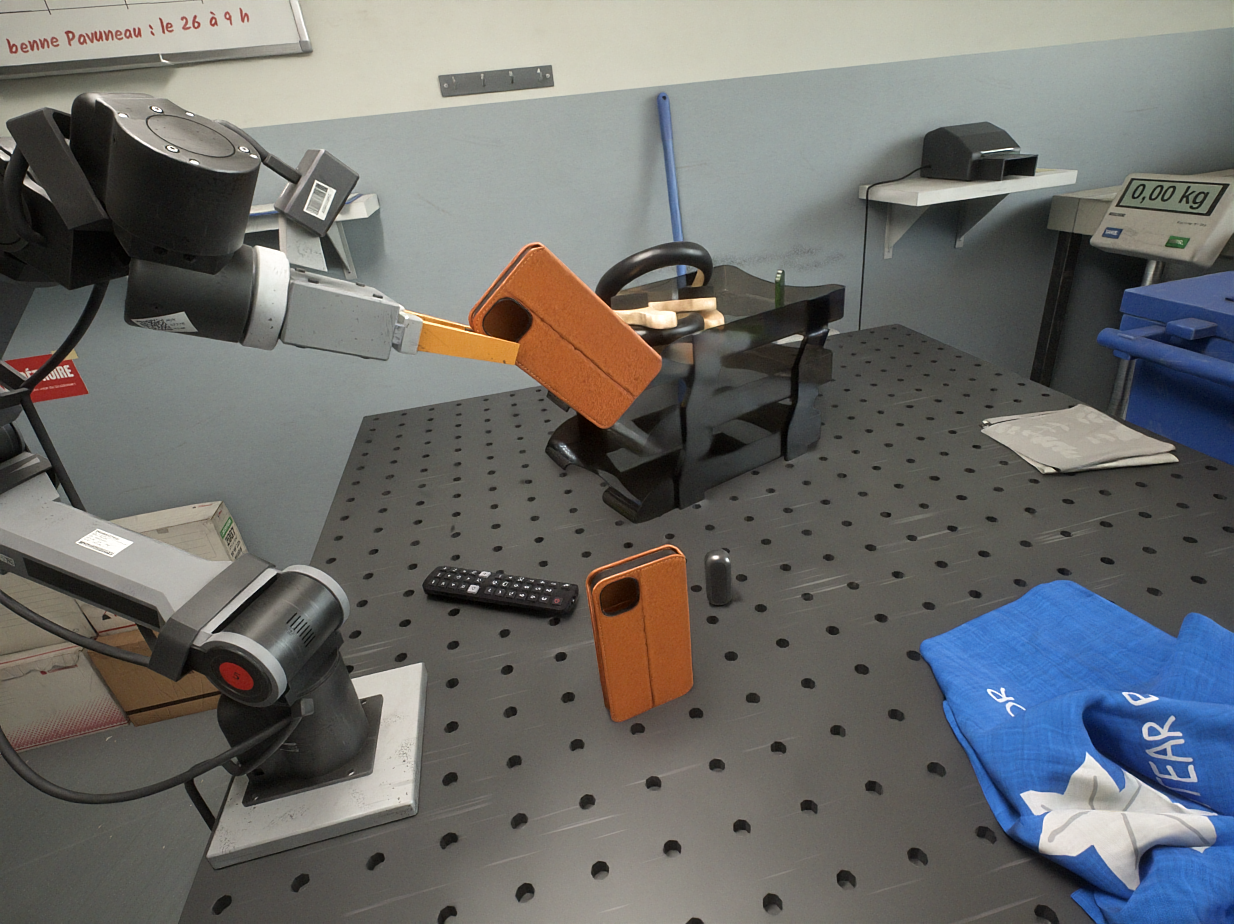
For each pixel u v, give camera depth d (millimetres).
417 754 508
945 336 1880
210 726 1569
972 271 1808
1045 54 1594
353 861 450
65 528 469
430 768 511
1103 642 553
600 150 1452
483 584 682
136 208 293
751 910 398
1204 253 1286
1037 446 846
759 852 428
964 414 967
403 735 522
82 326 423
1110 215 1465
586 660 597
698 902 405
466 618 666
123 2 1153
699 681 562
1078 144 1718
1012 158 1401
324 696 470
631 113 1434
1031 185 1471
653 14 1364
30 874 1277
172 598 444
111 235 333
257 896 435
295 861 454
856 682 545
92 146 294
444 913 419
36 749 1559
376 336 385
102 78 1201
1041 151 1702
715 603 642
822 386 1114
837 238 1673
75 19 1147
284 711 457
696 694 550
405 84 1315
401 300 1490
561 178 1458
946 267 1784
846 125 1555
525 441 1034
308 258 366
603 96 1407
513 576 689
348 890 433
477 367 1598
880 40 1491
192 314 333
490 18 1301
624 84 1407
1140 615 580
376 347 388
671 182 1467
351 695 500
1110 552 659
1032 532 701
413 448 1053
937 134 1546
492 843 452
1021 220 1776
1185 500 724
